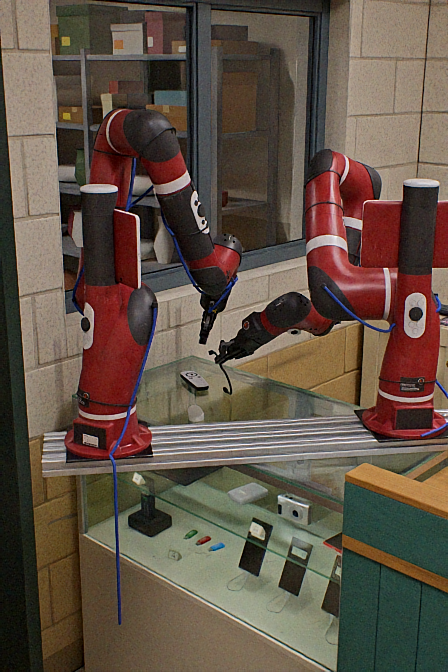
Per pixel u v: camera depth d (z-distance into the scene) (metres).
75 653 2.760
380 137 3.443
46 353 2.421
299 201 3.478
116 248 1.900
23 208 2.266
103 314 1.931
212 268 2.110
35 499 2.504
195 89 2.781
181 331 2.816
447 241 2.061
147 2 2.564
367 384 3.630
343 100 3.236
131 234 1.836
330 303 2.111
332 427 2.166
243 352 2.460
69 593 2.683
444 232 2.054
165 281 2.845
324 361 3.479
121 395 1.974
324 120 3.302
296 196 3.483
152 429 2.155
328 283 2.115
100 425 1.978
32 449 2.457
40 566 2.570
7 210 2.223
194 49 2.742
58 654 2.704
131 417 2.019
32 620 2.582
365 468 1.826
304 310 2.300
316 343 3.410
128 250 1.856
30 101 2.216
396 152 3.553
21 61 2.174
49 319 2.405
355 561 1.842
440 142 3.602
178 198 1.997
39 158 2.272
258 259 3.181
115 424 1.990
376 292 2.101
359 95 3.276
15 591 2.578
